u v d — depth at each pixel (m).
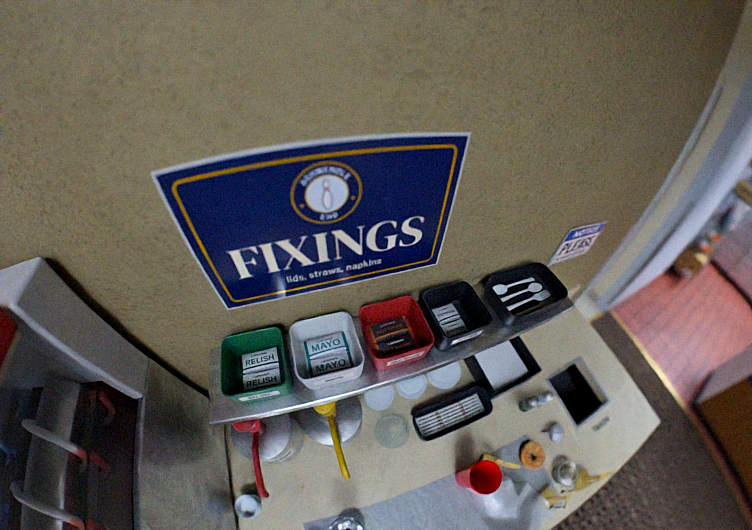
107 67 0.145
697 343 1.770
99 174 0.204
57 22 0.092
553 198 0.517
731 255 2.362
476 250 0.550
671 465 1.048
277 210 0.325
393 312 0.558
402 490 0.578
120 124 0.185
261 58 0.205
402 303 0.547
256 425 0.501
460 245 0.518
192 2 0.145
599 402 0.860
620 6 0.234
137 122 0.193
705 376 1.498
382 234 0.419
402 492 0.574
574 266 0.857
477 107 0.317
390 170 0.341
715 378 1.305
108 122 0.177
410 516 0.526
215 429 0.573
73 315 0.243
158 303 0.358
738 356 1.205
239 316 0.448
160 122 0.204
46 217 0.194
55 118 0.143
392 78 0.261
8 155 0.129
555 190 0.500
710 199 1.345
